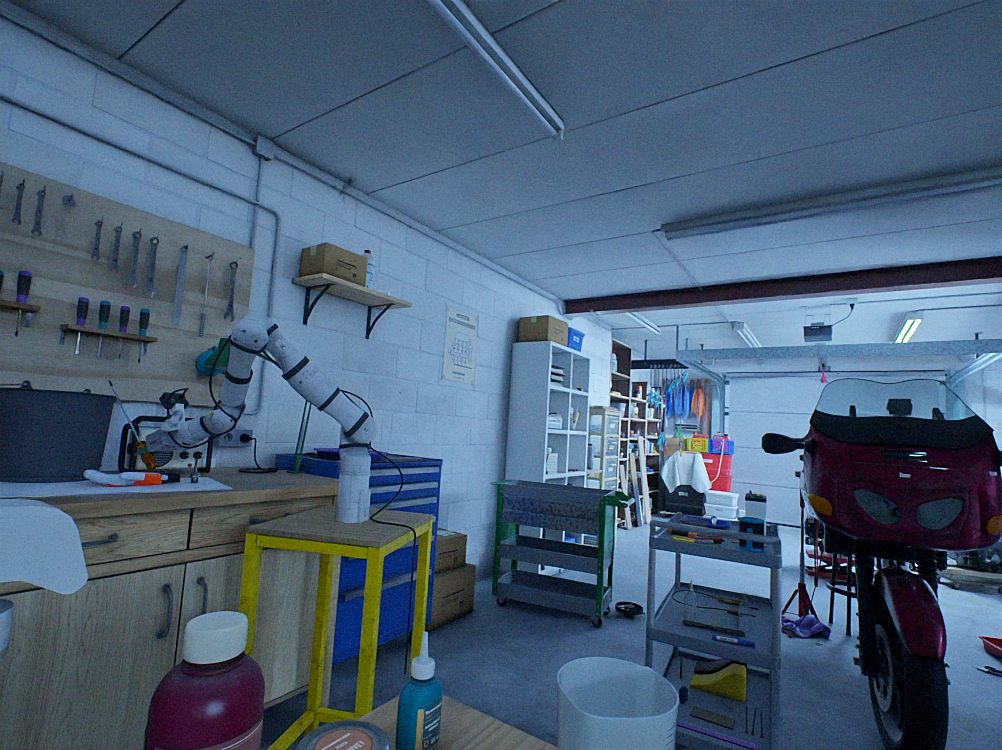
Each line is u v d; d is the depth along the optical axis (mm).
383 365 2957
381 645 2557
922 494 1832
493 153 2344
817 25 1521
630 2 1480
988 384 6098
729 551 1657
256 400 2310
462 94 1939
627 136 2145
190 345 2034
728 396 7672
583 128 2108
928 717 1622
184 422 1553
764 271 3720
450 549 2996
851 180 2386
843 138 2067
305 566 1796
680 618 1916
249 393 2282
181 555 1462
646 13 1515
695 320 5384
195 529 1488
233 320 2135
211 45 1760
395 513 1717
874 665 1919
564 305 4928
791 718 2111
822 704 2241
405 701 459
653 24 1554
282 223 2416
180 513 1454
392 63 1794
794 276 3789
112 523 1317
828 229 2937
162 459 1825
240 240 2246
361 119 2141
